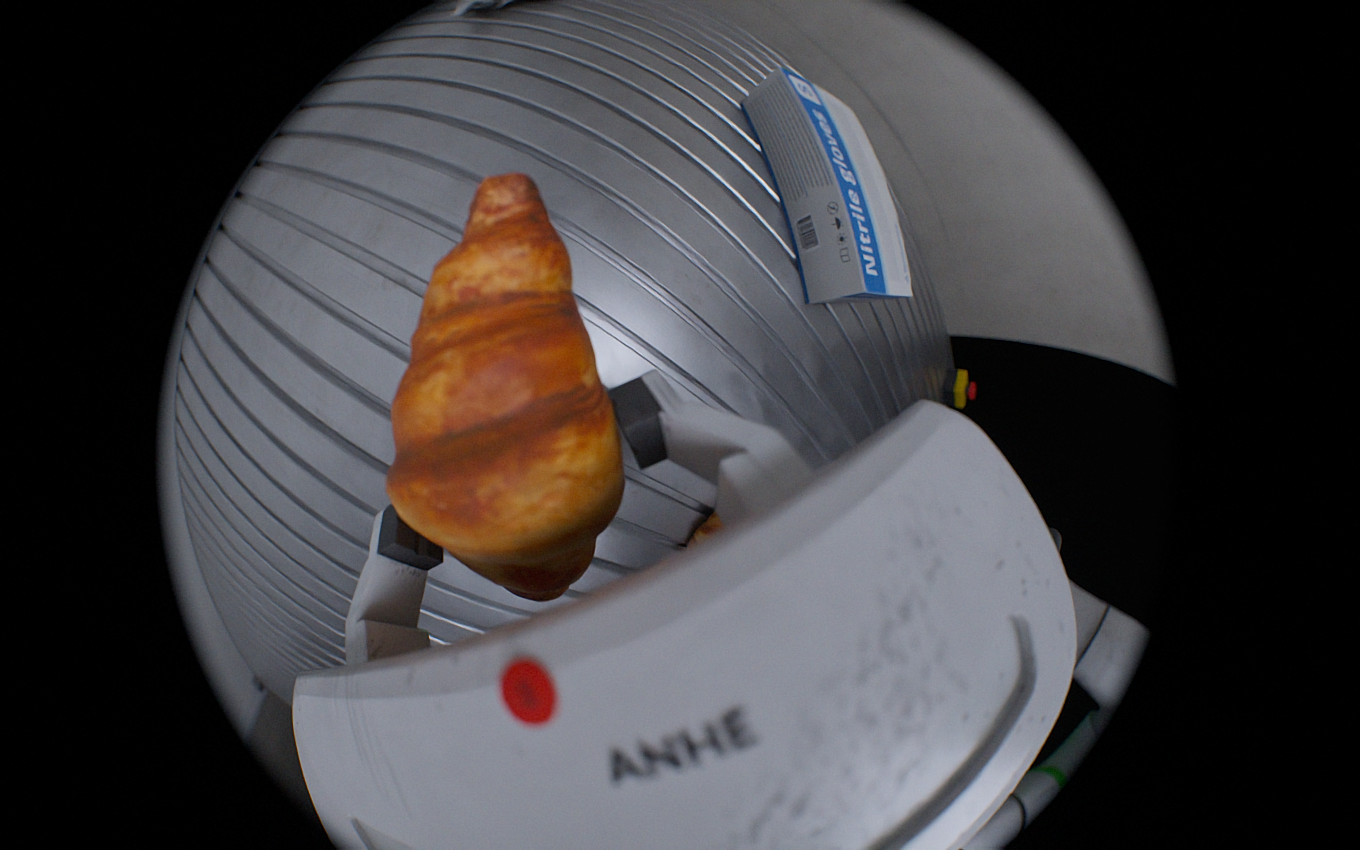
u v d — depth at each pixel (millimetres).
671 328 167
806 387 229
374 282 80
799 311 203
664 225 141
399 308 95
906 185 221
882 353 270
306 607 84
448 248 96
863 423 288
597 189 123
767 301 187
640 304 154
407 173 57
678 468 201
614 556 203
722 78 90
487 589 168
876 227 132
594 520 53
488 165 82
